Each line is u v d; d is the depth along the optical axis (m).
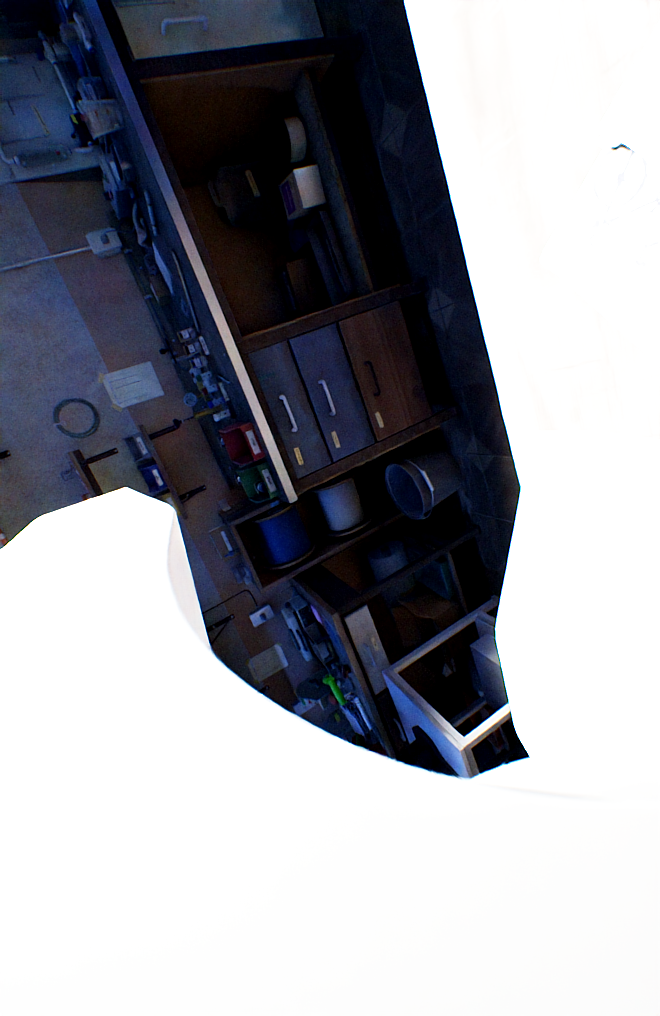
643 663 0.063
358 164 1.612
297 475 1.477
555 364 0.410
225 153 1.632
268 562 1.982
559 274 0.360
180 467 1.948
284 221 1.839
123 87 1.115
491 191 0.391
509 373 0.462
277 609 2.229
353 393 1.515
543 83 0.319
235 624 2.152
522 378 0.450
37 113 1.430
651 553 0.059
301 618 1.957
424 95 1.253
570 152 0.323
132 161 1.314
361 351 1.505
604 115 0.296
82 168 1.502
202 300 1.299
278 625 2.243
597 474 0.065
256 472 1.639
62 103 1.452
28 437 1.711
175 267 1.420
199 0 1.178
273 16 1.254
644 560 0.060
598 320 0.358
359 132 1.538
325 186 1.487
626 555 0.063
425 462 1.834
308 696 2.153
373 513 2.214
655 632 0.060
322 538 2.146
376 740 1.981
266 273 1.978
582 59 0.293
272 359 1.389
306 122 1.428
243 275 1.940
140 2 1.128
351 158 1.631
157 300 1.738
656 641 0.061
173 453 1.929
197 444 1.963
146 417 1.866
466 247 0.440
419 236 1.503
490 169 0.383
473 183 0.403
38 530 0.060
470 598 2.282
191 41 1.184
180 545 0.055
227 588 2.110
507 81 0.340
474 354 1.516
